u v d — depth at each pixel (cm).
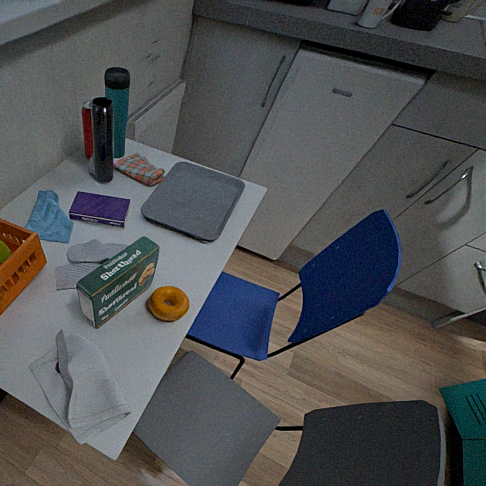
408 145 95.9
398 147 97.5
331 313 58.7
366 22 81.0
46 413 41.7
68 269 55.0
